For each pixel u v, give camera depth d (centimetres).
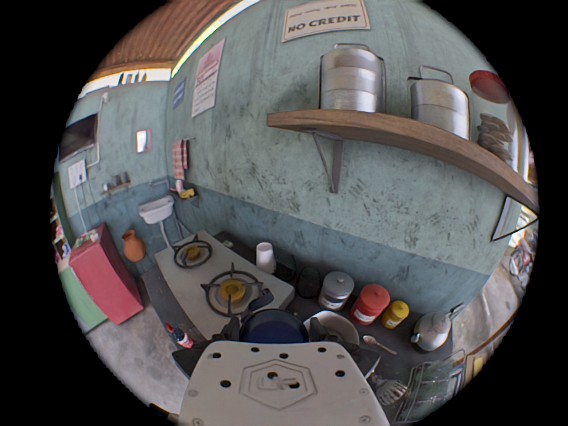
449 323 19.7
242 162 57.8
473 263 21.6
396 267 38.4
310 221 50.1
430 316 26.8
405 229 34.2
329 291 39.7
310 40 26.3
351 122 15.3
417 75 17.9
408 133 12.2
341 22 18.0
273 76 37.7
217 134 61.2
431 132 10.5
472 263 21.9
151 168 108.8
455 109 9.1
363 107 17.7
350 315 41.4
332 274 45.5
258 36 31.8
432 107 11.9
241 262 52.7
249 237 72.1
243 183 61.5
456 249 25.6
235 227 76.3
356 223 41.8
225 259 53.0
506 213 11.2
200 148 73.3
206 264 48.9
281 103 40.5
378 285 40.0
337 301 39.9
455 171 21.8
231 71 44.6
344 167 38.4
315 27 22.3
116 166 69.8
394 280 39.8
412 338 23.9
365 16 13.2
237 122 52.4
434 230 29.2
